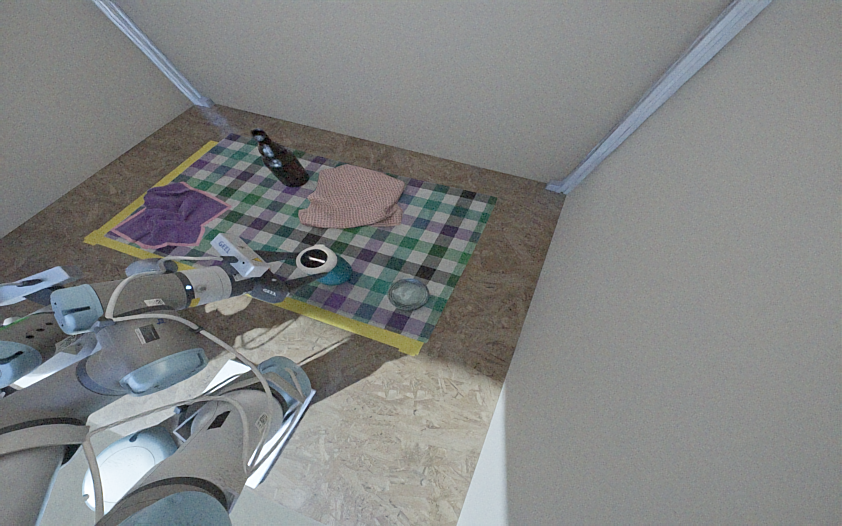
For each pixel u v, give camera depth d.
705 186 0.272
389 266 0.639
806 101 0.213
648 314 0.263
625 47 0.414
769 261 0.184
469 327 0.577
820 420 0.129
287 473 0.459
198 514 0.170
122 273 0.620
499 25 0.438
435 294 0.608
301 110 0.798
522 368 0.479
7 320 0.510
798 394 0.141
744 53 0.313
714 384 0.180
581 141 0.599
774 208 0.197
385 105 0.677
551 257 0.617
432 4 0.439
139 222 0.680
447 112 0.638
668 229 0.293
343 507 0.440
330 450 0.475
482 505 0.386
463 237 0.678
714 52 0.368
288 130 0.849
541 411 0.358
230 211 0.703
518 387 0.458
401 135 0.766
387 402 0.510
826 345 0.139
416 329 0.572
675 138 0.365
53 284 0.366
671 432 0.191
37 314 0.336
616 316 0.306
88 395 0.251
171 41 0.696
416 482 0.456
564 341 0.387
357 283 0.618
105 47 0.668
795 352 0.149
